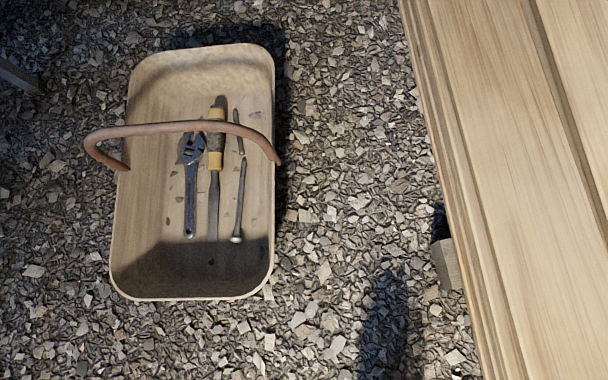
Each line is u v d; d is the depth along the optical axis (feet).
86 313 2.263
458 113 1.633
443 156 1.797
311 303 2.100
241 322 2.130
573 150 1.583
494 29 1.699
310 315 2.087
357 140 2.312
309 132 2.364
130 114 2.175
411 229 2.143
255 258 2.201
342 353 2.033
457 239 1.800
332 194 2.238
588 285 1.394
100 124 2.588
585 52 1.617
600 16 1.649
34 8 2.940
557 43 1.644
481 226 1.555
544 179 1.508
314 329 2.060
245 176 2.336
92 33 2.798
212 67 2.322
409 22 2.077
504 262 1.451
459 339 1.972
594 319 1.365
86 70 2.730
